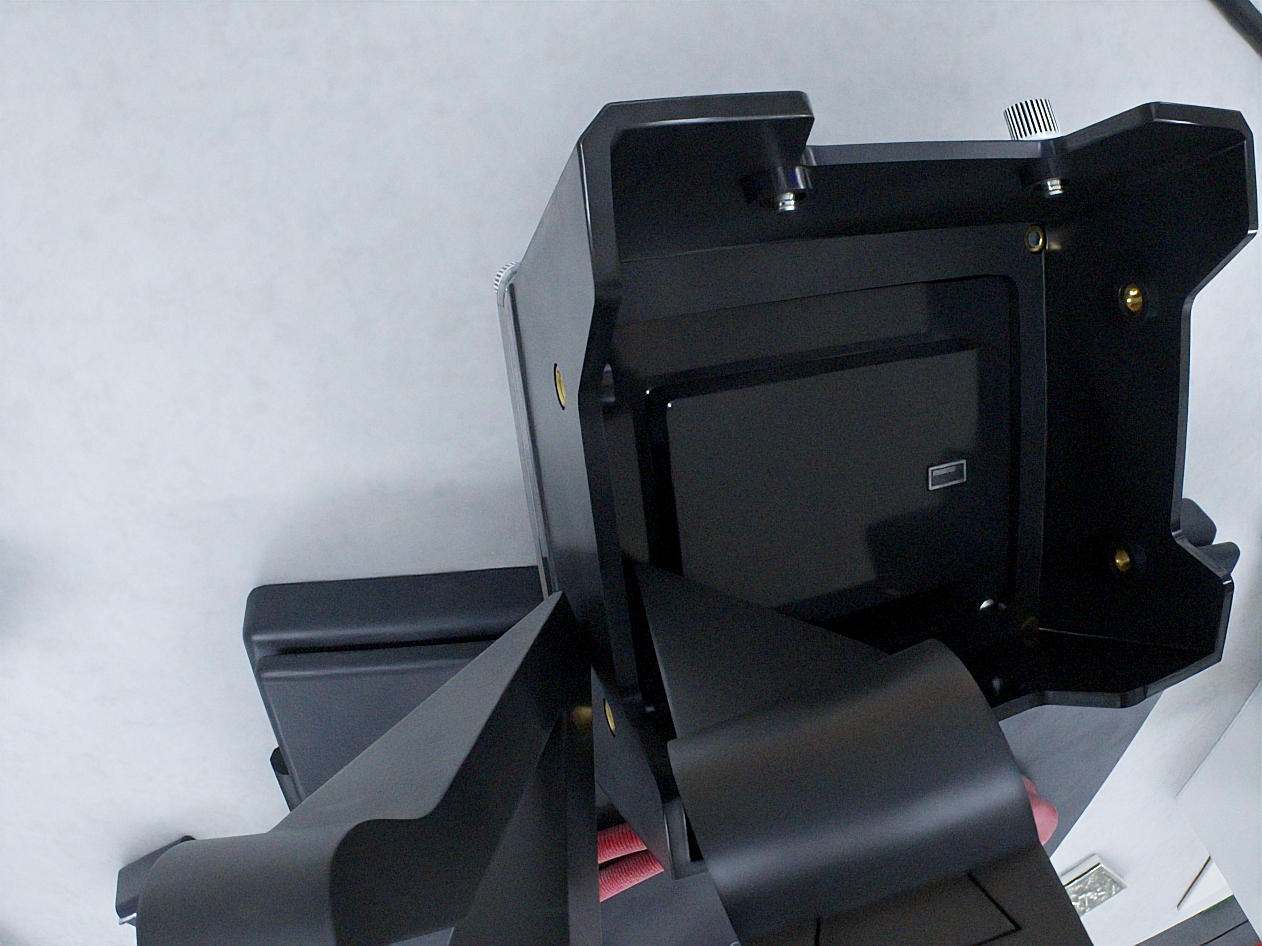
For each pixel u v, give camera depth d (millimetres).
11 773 207
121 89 124
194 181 137
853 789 51
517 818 102
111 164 130
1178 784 380
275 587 186
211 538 179
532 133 147
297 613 180
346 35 130
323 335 160
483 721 89
